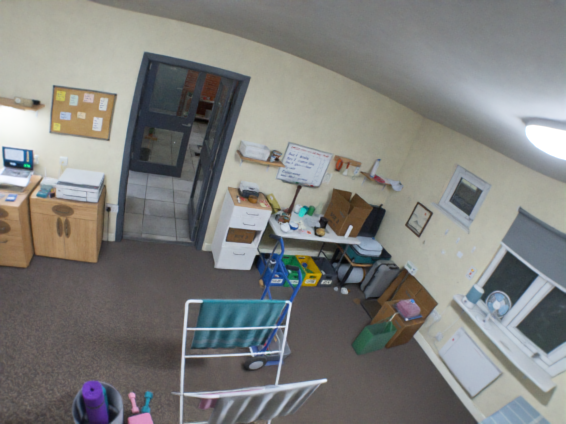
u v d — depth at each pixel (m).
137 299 2.563
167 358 2.145
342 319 3.293
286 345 2.569
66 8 1.830
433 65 0.905
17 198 1.993
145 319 2.403
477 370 2.391
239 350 2.479
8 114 2.057
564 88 0.533
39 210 2.200
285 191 3.559
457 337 2.706
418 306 3.297
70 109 2.259
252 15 1.267
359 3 0.626
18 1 1.733
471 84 0.867
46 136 2.293
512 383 2.145
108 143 2.584
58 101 2.174
